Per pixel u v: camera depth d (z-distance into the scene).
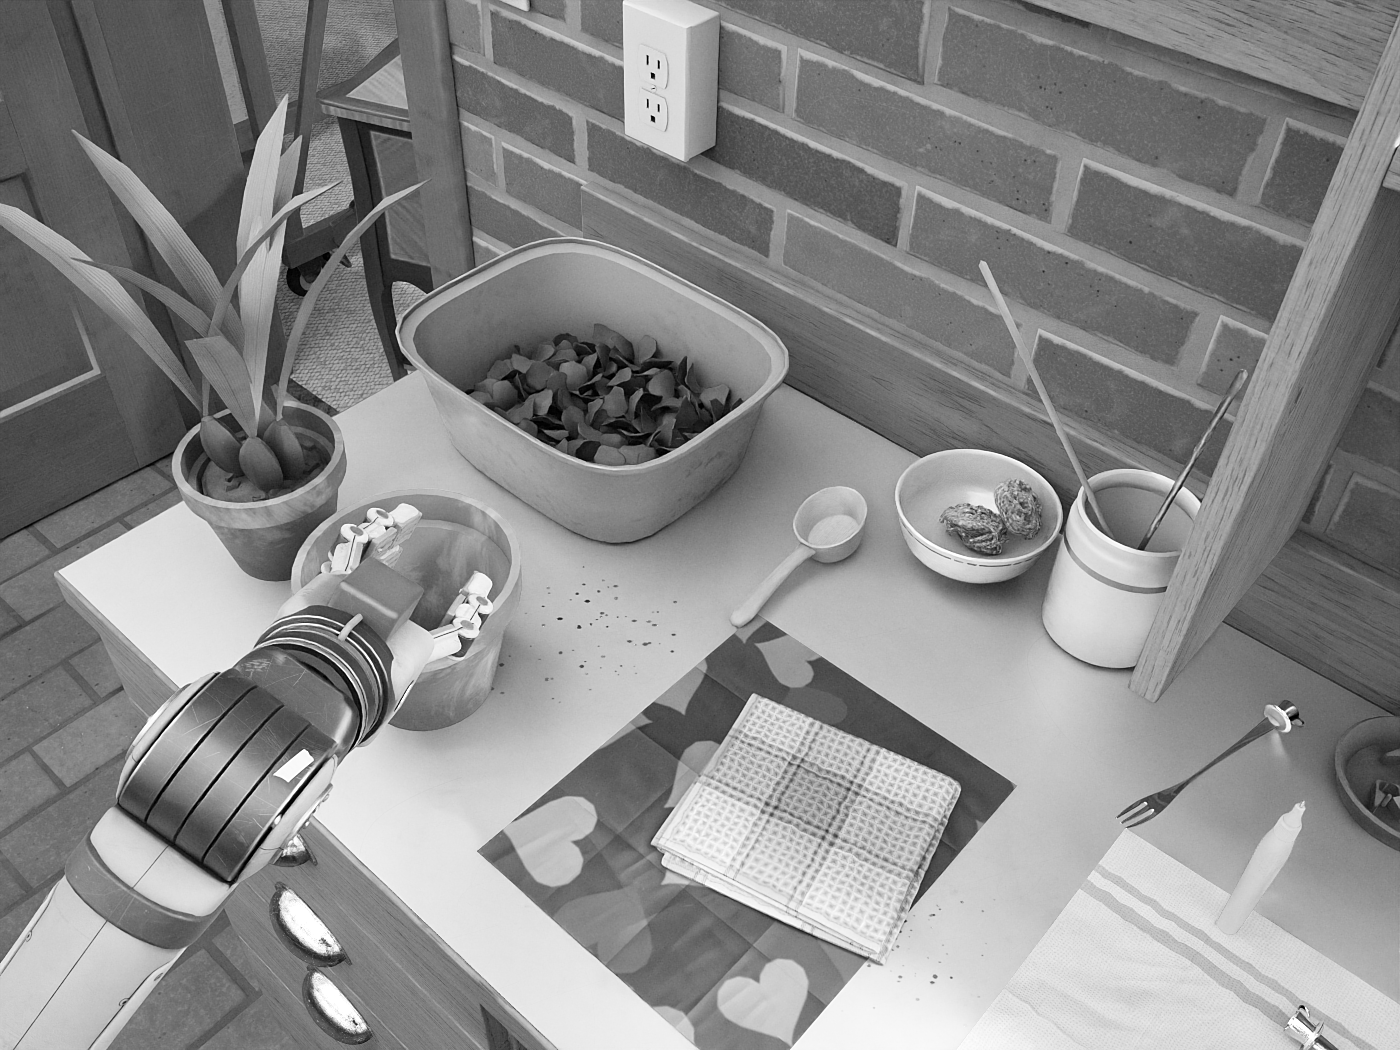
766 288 1.149
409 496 0.903
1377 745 0.906
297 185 2.629
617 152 1.225
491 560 0.901
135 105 2.118
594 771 0.881
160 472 2.432
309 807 0.510
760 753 0.884
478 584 0.726
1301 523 0.931
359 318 2.799
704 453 1.010
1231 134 0.818
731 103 1.096
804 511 1.034
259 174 0.897
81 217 2.092
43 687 2.057
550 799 0.864
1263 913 0.817
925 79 0.953
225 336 0.890
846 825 0.844
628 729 0.907
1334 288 0.594
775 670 0.949
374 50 3.763
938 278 1.042
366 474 1.095
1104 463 0.994
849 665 0.956
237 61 2.410
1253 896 0.768
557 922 0.800
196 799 0.489
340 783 0.871
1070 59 0.866
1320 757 0.905
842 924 0.793
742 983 0.774
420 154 1.420
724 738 0.904
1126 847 0.848
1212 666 0.963
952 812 0.864
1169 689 0.946
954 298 1.040
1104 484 0.936
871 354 1.103
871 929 0.790
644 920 0.802
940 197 0.997
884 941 0.791
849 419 1.163
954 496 1.065
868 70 0.983
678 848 0.829
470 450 1.080
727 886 0.815
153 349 0.901
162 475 2.426
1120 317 0.943
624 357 1.174
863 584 1.016
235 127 3.030
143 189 0.855
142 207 0.855
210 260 2.369
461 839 0.842
